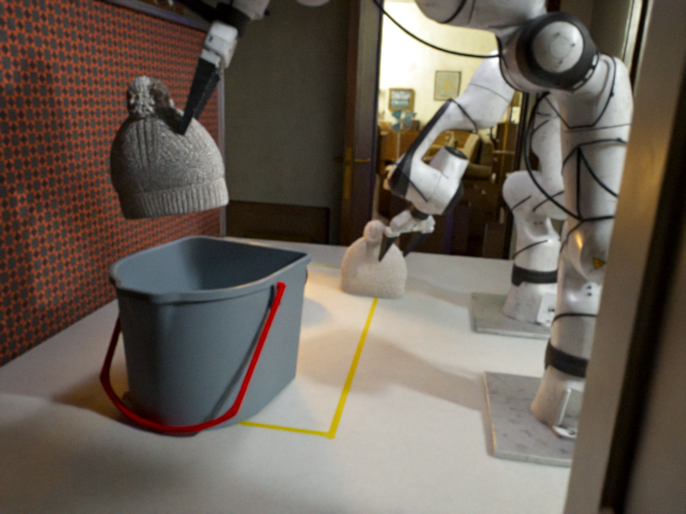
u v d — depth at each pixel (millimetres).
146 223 1717
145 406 985
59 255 1328
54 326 1333
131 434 965
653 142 303
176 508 798
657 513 276
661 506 273
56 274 1323
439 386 1176
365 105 2806
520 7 857
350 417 1046
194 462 899
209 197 922
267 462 907
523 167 3156
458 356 1321
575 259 904
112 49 1468
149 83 903
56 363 1201
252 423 1012
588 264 873
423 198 1364
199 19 3259
